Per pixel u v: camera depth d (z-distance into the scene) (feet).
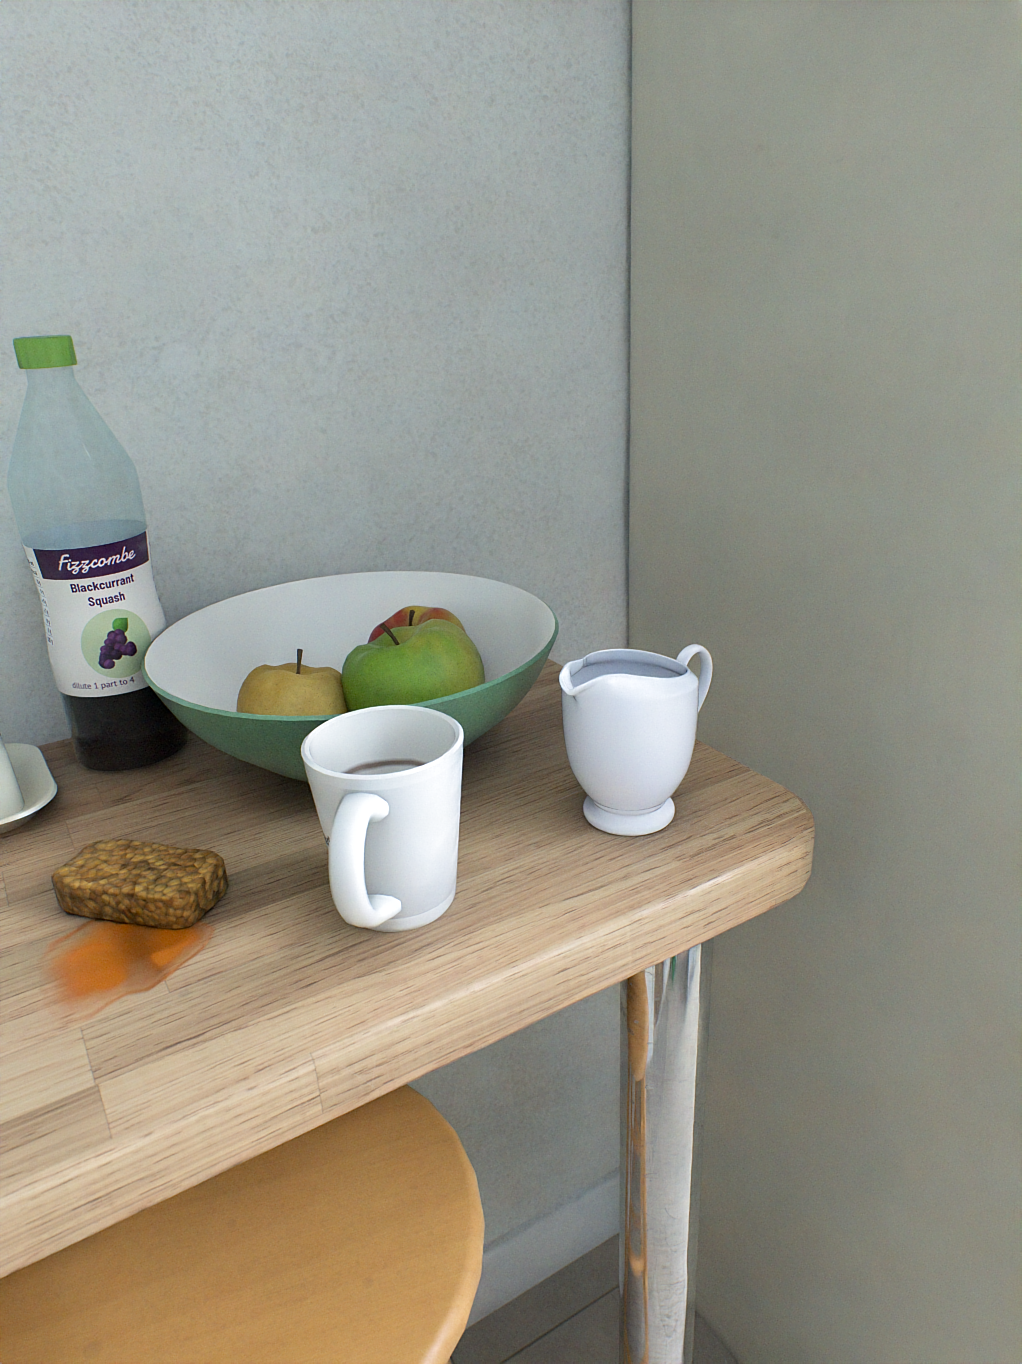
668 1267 2.281
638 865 1.723
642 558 3.015
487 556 2.833
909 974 2.464
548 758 2.116
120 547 1.976
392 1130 2.210
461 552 2.782
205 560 2.403
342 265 2.347
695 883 1.666
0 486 2.116
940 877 2.303
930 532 2.099
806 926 2.763
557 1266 4.101
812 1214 3.072
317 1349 1.767
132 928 1.616
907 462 2.107
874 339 2.104
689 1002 1.970
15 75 1.900
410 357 2.513
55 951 1.572
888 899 2.464
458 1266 1.897
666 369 2.708
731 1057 3.255
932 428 2.034
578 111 2.537
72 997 1.464
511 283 2.595
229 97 2.106
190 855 1.688
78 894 1.628
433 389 2.575
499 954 1.515
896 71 1.913
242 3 2.062
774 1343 3.469
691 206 2.477
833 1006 2.746
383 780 1.422
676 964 1.923
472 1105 3.568
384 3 2.208
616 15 2.507
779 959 2.906
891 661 2.274
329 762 1.607
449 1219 1.994
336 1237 1.976
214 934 1.594
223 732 1.746
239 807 1.978
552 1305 3.978
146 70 2.011
